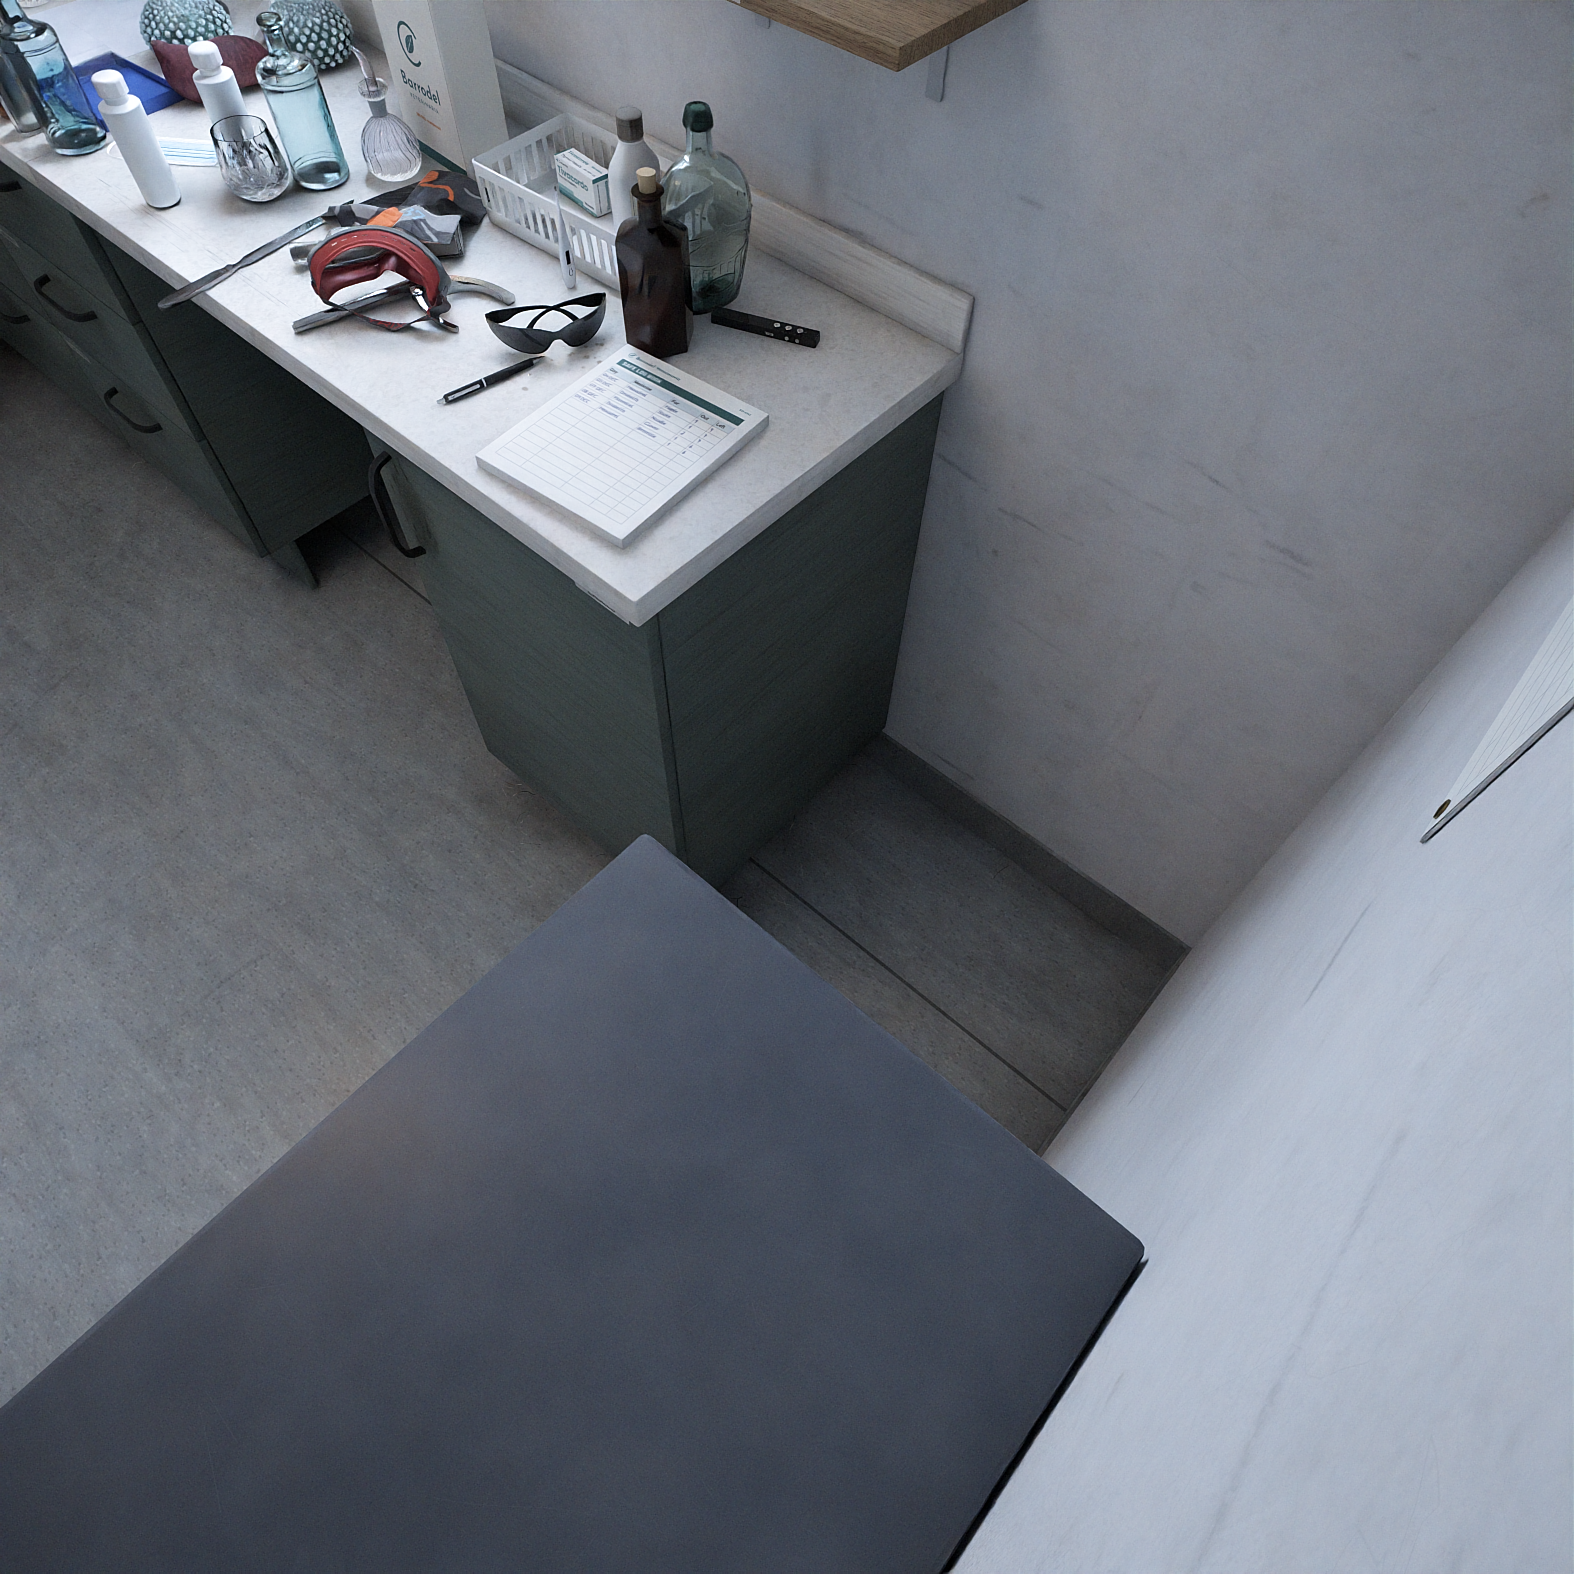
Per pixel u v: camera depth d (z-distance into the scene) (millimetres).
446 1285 373
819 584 1356
